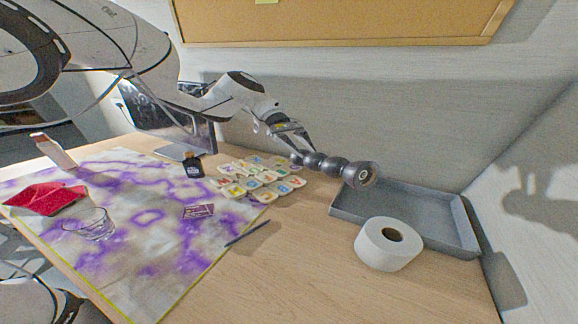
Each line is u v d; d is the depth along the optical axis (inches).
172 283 15.33
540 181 15.07
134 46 9.78
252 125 34.74
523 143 18.33
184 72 34.34
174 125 30.20
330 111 26.62
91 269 16.24
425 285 15.51
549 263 12.22
